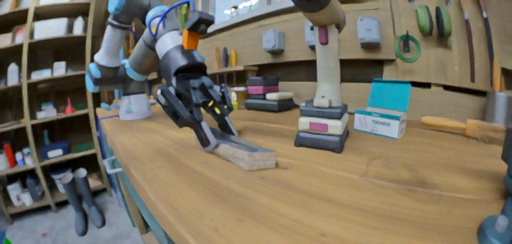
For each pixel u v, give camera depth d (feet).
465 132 0.736
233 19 2.659
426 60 1.189
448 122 0.847
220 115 0.952
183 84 0.853
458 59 0.923
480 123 0.613
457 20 0.810
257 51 2.505
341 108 0.798
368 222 0.337
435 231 0.226
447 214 0.253
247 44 2.600
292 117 1.661
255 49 2.521
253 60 2.580
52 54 3.311
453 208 0.259
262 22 2.438
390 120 0.908
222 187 0.547
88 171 4.899
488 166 0.326
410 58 1.215
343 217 0.374
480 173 0.322
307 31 1.780
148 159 0.747
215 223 0.385
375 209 0.376
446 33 0.879
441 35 0.936
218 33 3.076
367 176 0.546
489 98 0.597
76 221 2.710
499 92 0.490
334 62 0.850
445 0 0.789
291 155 0.789
